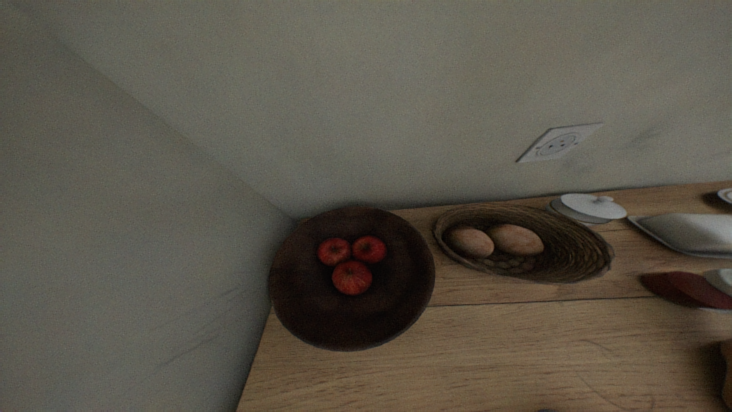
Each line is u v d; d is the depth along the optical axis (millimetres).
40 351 113
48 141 128
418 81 181
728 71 187
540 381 185
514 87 192
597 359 192
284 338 245
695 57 174
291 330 191
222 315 240
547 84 191
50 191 126
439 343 220
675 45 164
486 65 171
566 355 197
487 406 176
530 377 188
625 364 187
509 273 268
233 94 184
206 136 230
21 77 122
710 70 185
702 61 177
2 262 106
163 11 129
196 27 138
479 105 209
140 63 157
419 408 180
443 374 198
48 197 125
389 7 133
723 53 172
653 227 296
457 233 310
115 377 141
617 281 250
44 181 124
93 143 150
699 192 360
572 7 138
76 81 146
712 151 310
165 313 179
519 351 205
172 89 177
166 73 164
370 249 279
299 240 327
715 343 191
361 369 209
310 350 230
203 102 190
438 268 299
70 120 140
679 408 161
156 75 165
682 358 185
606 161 321
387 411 181
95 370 132
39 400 110
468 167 318
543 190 412
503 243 290
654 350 192
